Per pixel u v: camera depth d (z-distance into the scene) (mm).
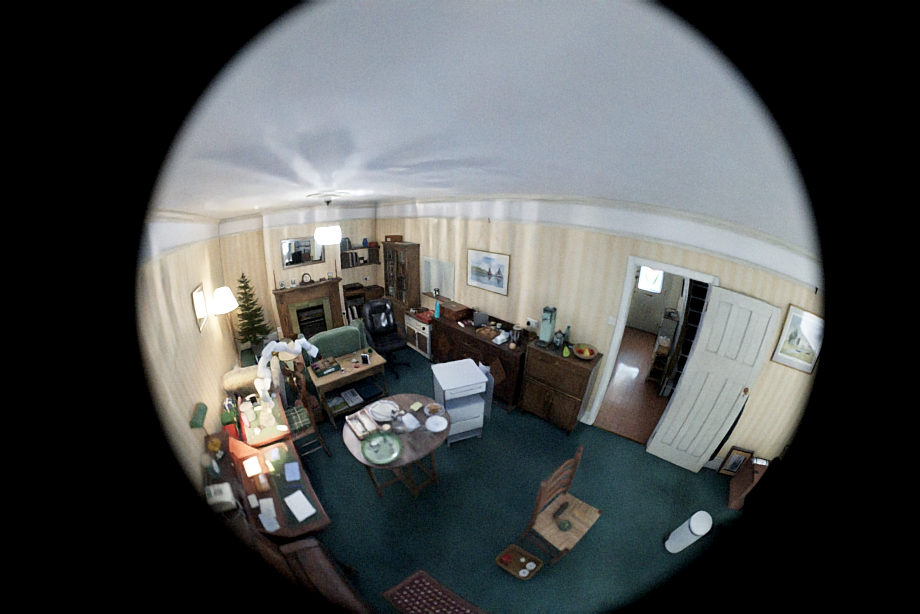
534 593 874
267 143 543
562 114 534
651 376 3545
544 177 1559
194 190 660
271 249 3556
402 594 632
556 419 2662
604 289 2452
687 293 3332
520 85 409
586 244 2491
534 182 1828
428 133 764
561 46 247
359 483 1832
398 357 4225
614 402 3168
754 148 271
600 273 2450
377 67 313
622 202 2084
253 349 3371
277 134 503
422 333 4032
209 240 2146
